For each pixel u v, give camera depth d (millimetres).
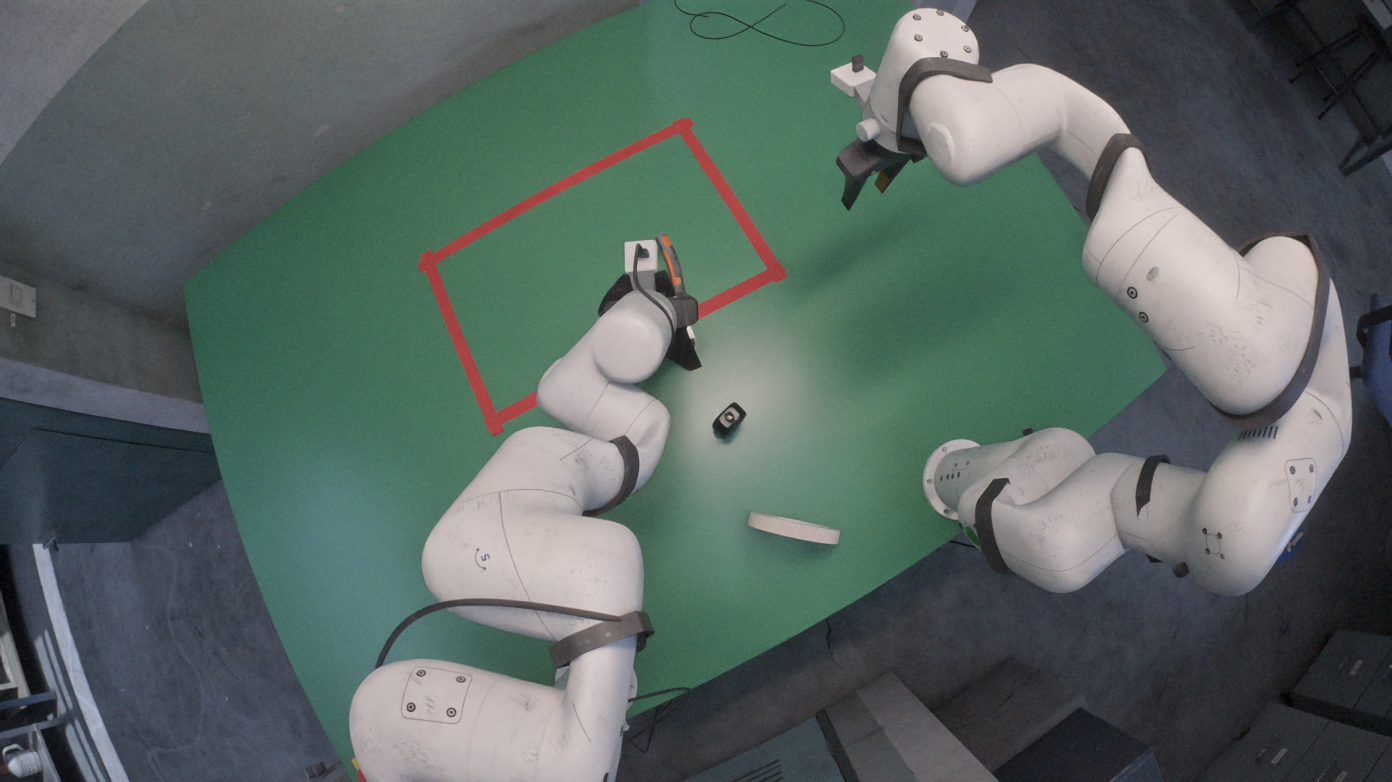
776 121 965
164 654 1519
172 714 1468
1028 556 465
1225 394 260
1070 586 433
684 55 997
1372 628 1407
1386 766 682
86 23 445
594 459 460
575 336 897
